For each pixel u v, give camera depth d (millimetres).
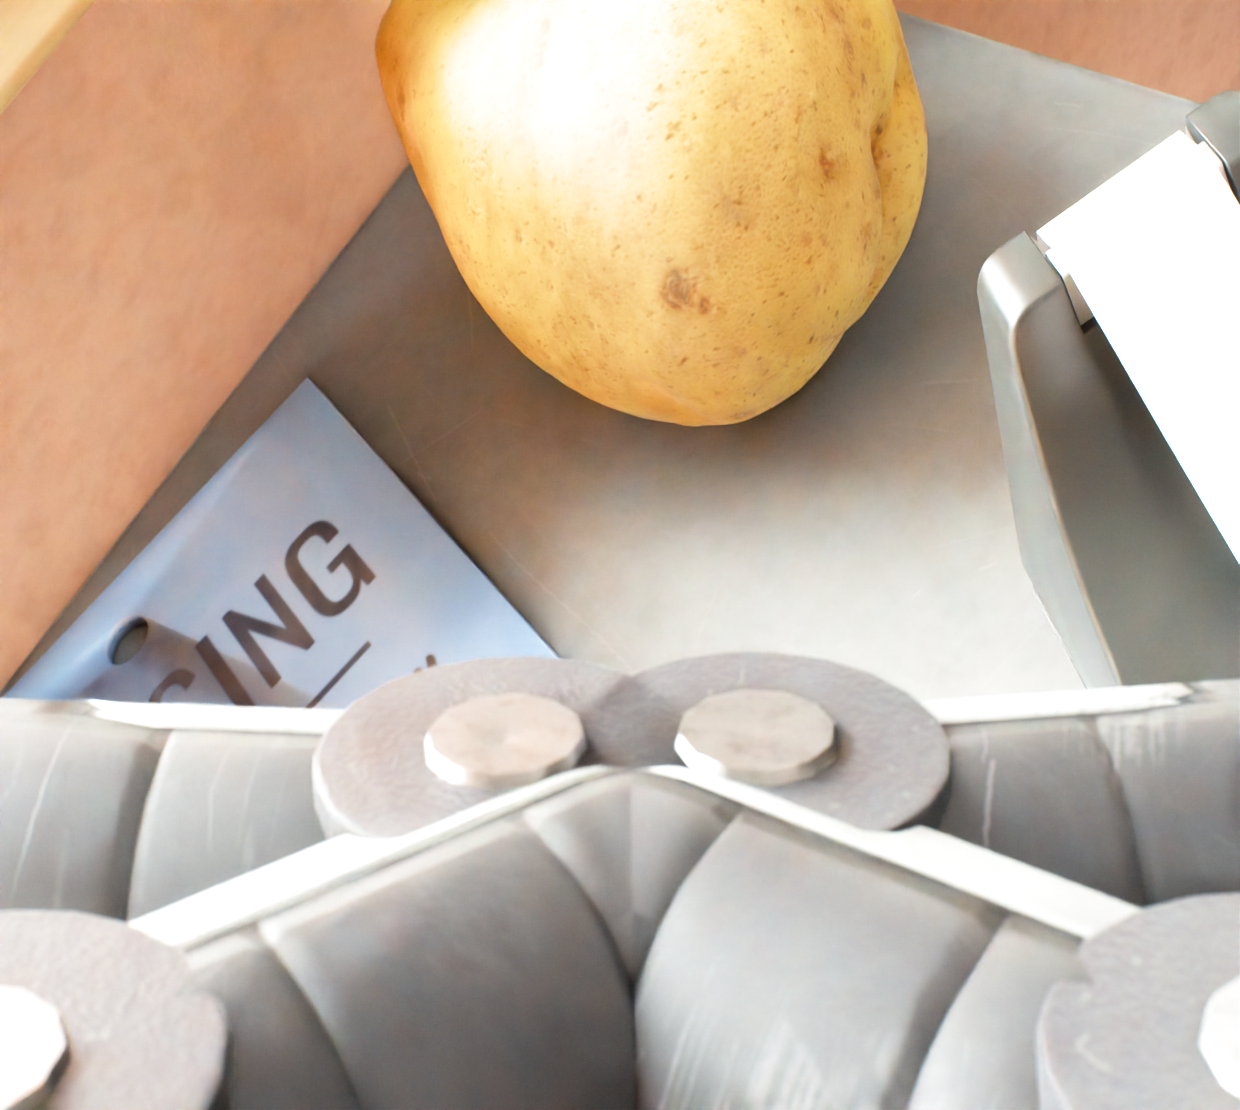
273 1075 65
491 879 72
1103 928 69
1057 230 229
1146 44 577
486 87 286
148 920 73
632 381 295
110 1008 66
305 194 392
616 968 72
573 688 87
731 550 314
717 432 328
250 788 81
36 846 80
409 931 70
